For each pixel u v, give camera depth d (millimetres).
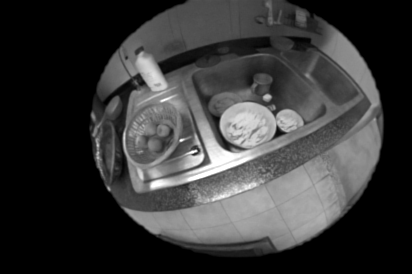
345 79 467
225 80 574
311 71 685
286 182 999
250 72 585
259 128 529
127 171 278
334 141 305
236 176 280
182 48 455
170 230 734
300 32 539
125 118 375
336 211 727
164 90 429
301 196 918
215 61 468
